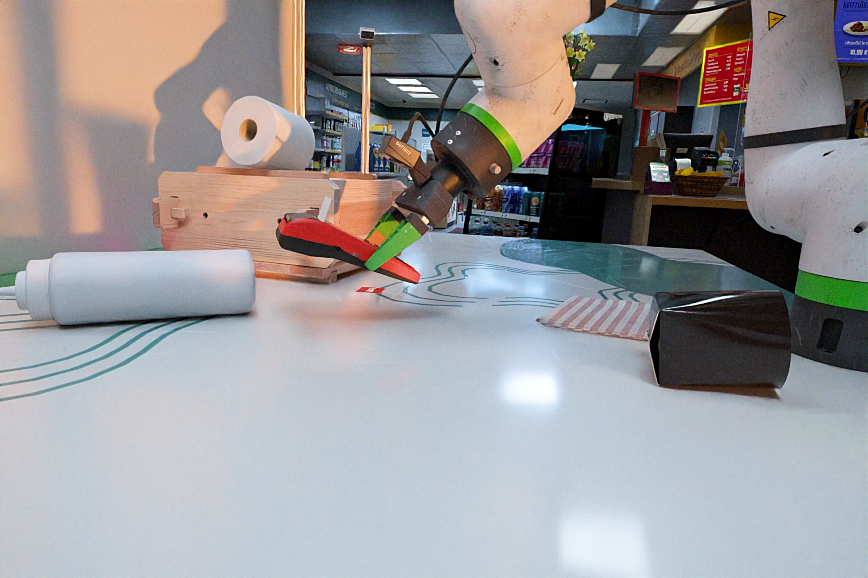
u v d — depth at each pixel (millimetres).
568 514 324
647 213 2854
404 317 746
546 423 443
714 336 507
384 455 382
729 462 394
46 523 295
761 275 3075
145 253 660
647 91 3093
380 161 5441
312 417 434
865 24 4634
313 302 805
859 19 4635
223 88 1438
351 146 5347
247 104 968
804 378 578
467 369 558
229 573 265
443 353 604
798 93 744
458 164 693
